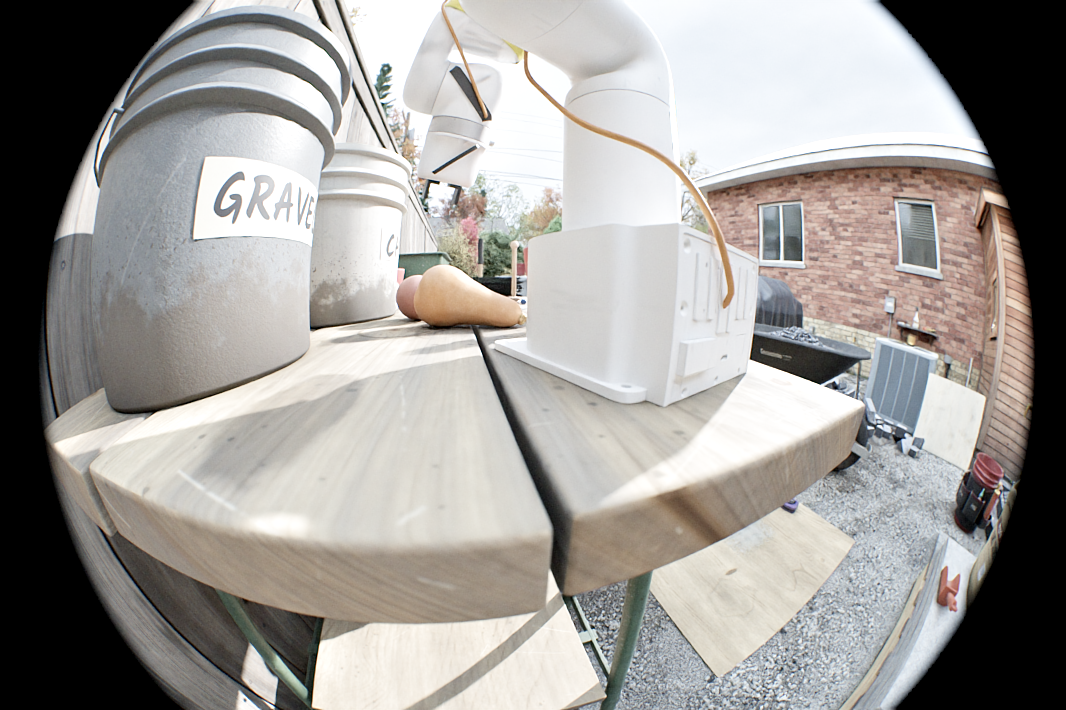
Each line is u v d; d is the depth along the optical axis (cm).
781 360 126.8
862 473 102.7
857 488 93.8
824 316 356.9
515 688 28.9
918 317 180.3
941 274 125.0
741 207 497.7
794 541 77.8
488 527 5.9
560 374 16.1
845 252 295.4
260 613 27.6
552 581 51.9
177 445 5.8
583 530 6.6
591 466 8.3
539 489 9.1
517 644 37.5
